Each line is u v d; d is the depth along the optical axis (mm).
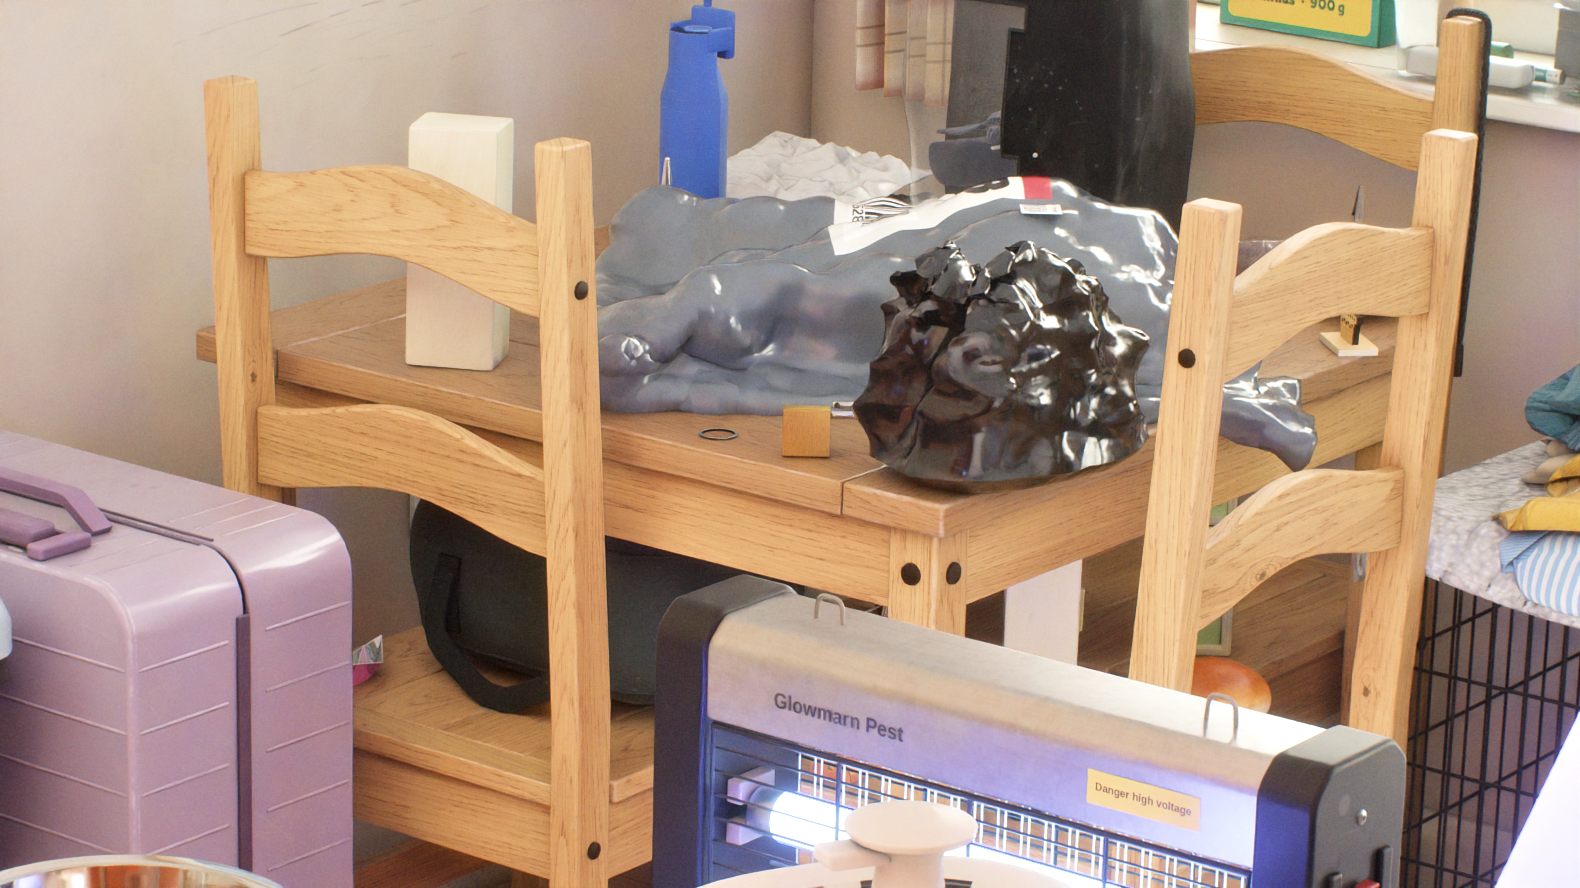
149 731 3580
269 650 3679
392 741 3881
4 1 4014
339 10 4367
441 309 3888
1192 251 3452
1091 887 2065
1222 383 3490
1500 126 4483
